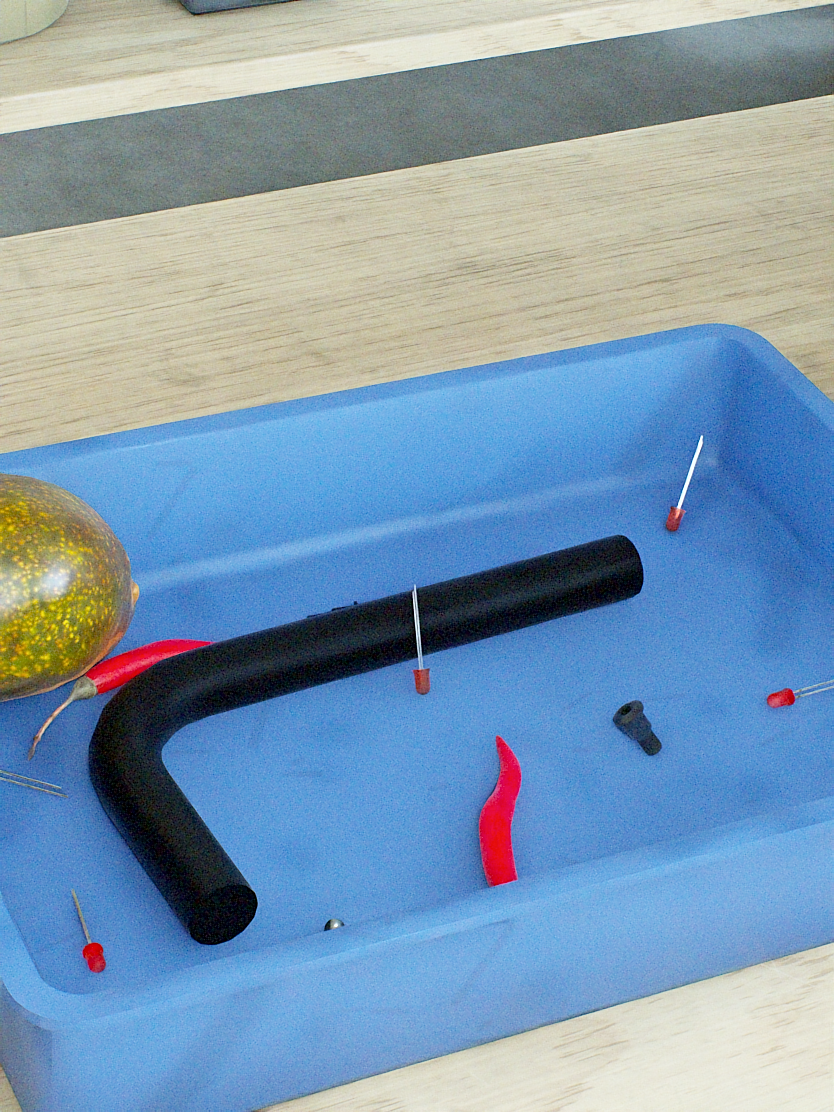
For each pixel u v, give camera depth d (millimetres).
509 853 816
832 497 942
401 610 891
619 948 765
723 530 980
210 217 1153
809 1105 757
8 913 711
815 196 1207
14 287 1094
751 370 975
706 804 854
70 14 1310
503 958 746
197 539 928
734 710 894
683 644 922
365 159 1708
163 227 1143
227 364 1057
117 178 1665
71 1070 699
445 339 1084
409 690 891
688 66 1853
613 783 859
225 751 859
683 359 979
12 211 1622
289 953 706
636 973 774
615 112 1787
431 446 950
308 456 929
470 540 964
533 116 1774
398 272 1126
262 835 828
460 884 816
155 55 1279
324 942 710
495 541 964
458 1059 762
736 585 952
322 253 1134
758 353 972
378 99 1779
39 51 1274
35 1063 704
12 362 1048
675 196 1198
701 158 1230
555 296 1118
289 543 946
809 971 801
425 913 722
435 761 862
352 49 1303
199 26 1309
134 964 779
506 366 953
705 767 869
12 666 824
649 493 996
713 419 999
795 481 962
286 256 1130
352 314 1095
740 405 987
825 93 1832
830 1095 761
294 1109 743
